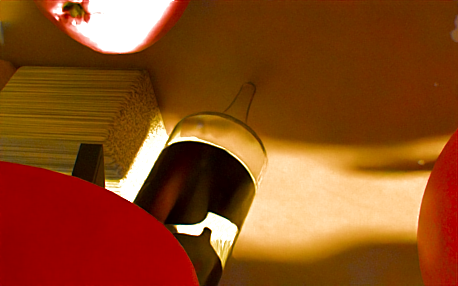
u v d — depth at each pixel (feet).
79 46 1.085
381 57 0.936
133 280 0.374
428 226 0.697
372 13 0.902
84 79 1.069
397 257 1.153
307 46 0.961
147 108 1.068
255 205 1.180
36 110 1.036
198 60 1.032
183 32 1.010
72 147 0.994
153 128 1.088
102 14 0.815
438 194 0.687
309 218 1.160
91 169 0.490
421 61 0.922
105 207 0.404
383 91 0.968
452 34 0.883
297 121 1.045
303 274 1.250
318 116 1.027
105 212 0.400
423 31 0.895
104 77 1.064
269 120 1.060
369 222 1.125
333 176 1.089
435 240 0.679
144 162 1.066
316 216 1.152
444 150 0.724
